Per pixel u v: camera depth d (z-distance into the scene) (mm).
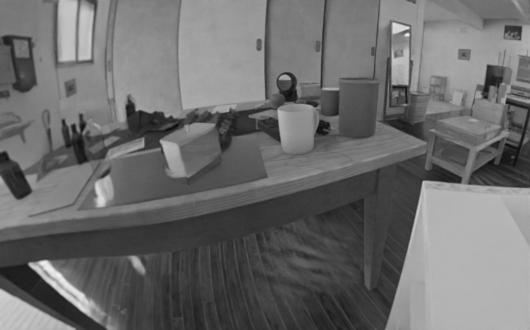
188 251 678
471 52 5273
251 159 360
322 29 2319
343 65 2705
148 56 1101
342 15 2444
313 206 437
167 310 308
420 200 222
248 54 1847
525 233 215
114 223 105
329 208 469
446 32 5794
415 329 189
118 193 142
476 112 2097
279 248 908
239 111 691
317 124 480
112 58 728
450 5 3734
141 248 172
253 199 284
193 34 1381
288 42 2115
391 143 517
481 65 5108
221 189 258
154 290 346
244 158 360
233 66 1781
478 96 5263
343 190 480
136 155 262
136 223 142
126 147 271
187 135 245
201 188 245
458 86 5828
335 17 2395
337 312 634
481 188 213
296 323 548
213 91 1711
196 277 566
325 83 2623
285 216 395
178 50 1322
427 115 4146
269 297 629
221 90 1768
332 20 2385
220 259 726
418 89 7139
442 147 2514
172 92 1415
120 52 800
